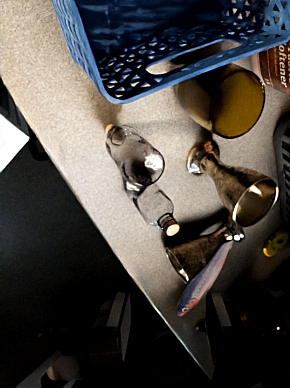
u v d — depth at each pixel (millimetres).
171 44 303
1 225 1369
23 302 1670
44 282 1659
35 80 299
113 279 1880
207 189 486
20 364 98
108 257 1764
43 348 109
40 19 270
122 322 134
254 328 630
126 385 85
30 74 294
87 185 391
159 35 323
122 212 438
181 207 482
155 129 391
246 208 397
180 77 239
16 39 270
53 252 1579
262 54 363
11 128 437
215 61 250
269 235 644
